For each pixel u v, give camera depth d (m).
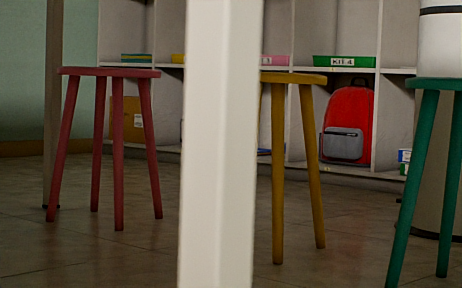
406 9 3.326
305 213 2.641
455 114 1.721
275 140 1.899
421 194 2.311
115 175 2.218
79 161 3.951
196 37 0.566
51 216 2.301
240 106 0.565
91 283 1.646
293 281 1.730
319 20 3.608
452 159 1.742
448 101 2.227
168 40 4.114
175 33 4.147
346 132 3.404
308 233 2.291
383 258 1.993
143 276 1.722
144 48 4.578
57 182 2.297
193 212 0.575
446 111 2.232
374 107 3.224
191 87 0.571
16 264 1.780
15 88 4.031
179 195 2.937
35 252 1.908
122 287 1.625
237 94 0.562
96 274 1.722
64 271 1.737
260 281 1.719
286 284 1.701
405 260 1.979
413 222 2.351
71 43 4.270
